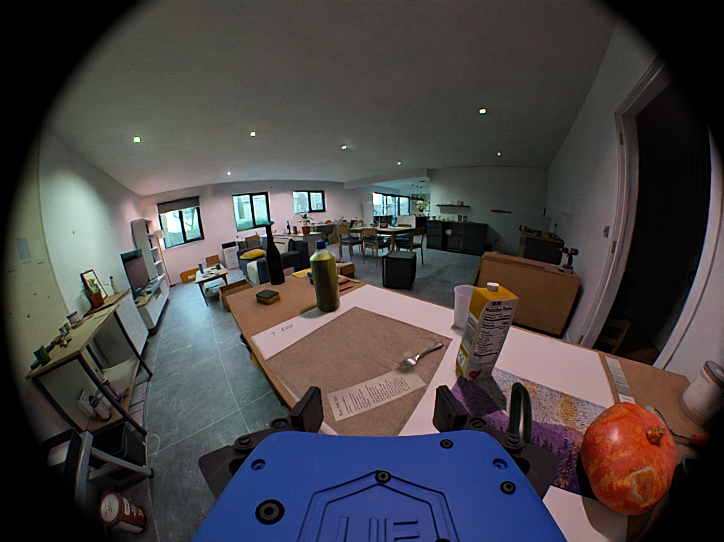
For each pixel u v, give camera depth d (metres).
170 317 1.989
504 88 1.011
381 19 0.497
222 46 0.434
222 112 1.198
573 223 1.515
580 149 1.065
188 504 0.297
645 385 0.139
